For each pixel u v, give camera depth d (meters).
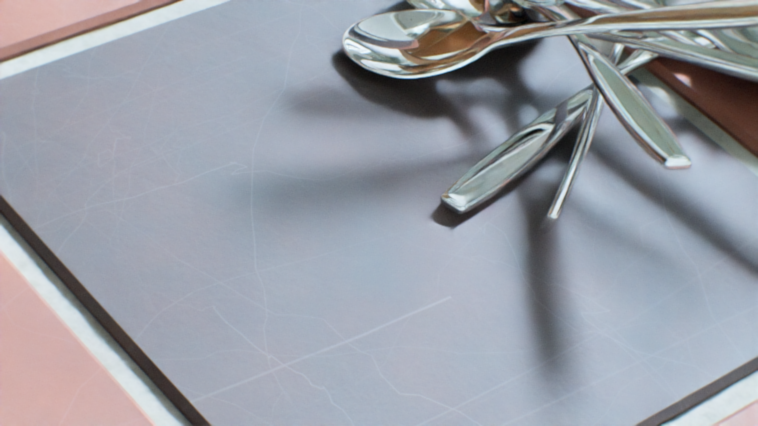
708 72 0.466
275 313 0.387
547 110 0.446
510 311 0.397
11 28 0.439
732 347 0.399
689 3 0.433
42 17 0.444
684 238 0.421
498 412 0.376
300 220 0.407
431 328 0.390
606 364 0.390
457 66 0.440
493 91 0.448
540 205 0.422
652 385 0.387
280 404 0.369
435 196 0.419
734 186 0.437
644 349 0.394
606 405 0.381
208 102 0.431
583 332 0.395
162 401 0.369
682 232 0.422
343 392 0.374
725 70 0.434
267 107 0.432
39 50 0.439
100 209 0.401
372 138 0.430
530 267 0.407
